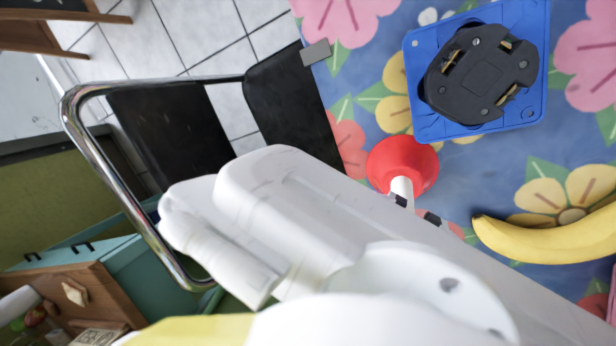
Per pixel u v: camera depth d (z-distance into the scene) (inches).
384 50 9.34
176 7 40.85
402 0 8.54
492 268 4.25
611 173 8.83
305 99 22.69
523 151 9.38
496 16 7.34
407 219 4.63
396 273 2.95
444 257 2.77
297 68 21.77
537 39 7.28
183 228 2.88
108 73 51.18
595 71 7.82
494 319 2.64
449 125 8.96
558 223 10.09
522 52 6.77
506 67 7.01
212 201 3.57
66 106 11.80
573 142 8.79
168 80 16.58
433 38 8.02
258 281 2.64
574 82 8.09
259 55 40.07
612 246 8.57
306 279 3.10
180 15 41.23
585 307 11.25
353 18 9.20
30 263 33.31
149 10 42.51
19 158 44.59
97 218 53.68
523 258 9.75
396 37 9.05
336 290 3.38
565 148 8.94
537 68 6.81
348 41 9.57
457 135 8.98
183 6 40.42
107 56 49.40
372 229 3.93
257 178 3.62
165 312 27.17
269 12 36.88
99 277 21.93
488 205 10.63
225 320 2.03
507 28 6.66
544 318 3.49
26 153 45.59
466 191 10.65
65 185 49.96
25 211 44.04
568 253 9.09
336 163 24.53
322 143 24.05
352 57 9.77
